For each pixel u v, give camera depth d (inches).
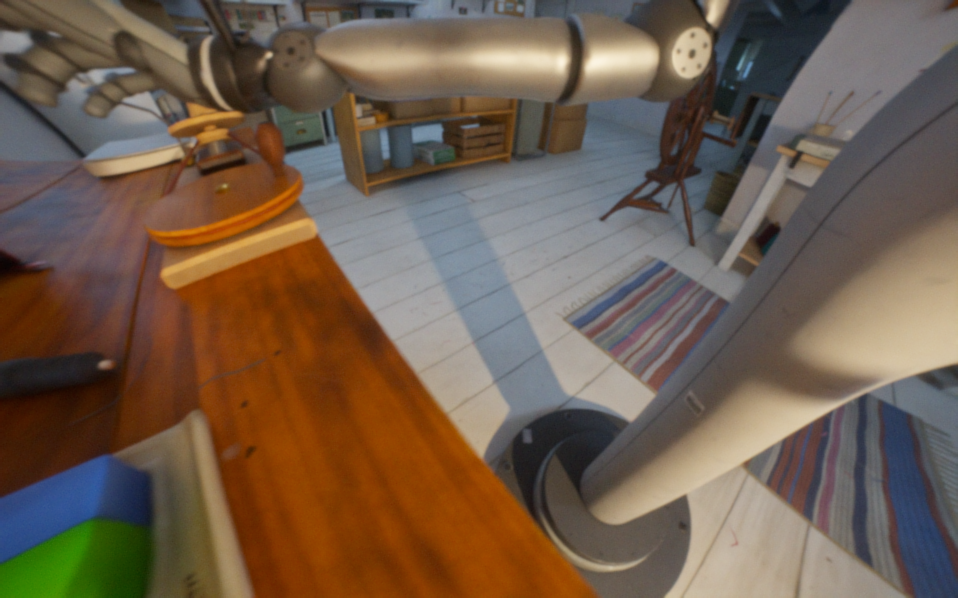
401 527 4.51
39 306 7.36
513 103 89.05
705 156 144.60
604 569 22.24
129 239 10.29
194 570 3.44
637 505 19.26
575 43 8.48
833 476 30.35
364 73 8.20
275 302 8.02
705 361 12.60
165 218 8.55
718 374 11.68
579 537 22.92
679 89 9.40
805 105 49.71
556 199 82.85
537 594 3.89
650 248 67.31
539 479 27.90
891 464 31.70
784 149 43.71
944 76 5.69
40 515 3.07
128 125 40.31
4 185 13.86
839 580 23.81
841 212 6.80
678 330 48.42
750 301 10.29
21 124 33.28
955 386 39.94
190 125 11.25
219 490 3.99
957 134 5.34
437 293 52.31
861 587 23.66
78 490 3.25
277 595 3.61
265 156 10.08
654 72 8.94
